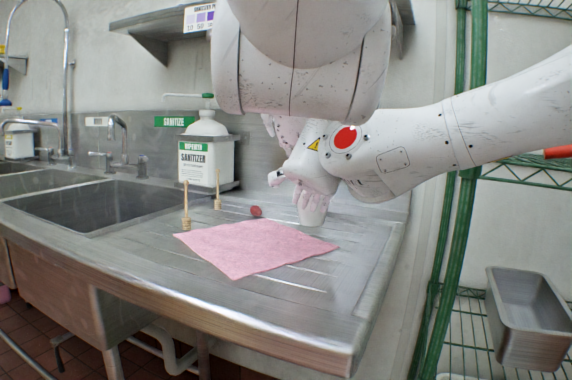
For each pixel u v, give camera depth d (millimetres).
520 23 731
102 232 680
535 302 737
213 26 161
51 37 1530
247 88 178
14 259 839
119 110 1367
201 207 944
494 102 290
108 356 736
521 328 519
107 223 1214
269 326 387
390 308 1022
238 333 404
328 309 450
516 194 816
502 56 771
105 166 1424
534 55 733
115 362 747
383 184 400
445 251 925
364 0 130
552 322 606
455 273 491
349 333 372
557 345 497
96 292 678
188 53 1172
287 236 732
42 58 1589
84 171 1376
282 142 655
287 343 376
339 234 767
